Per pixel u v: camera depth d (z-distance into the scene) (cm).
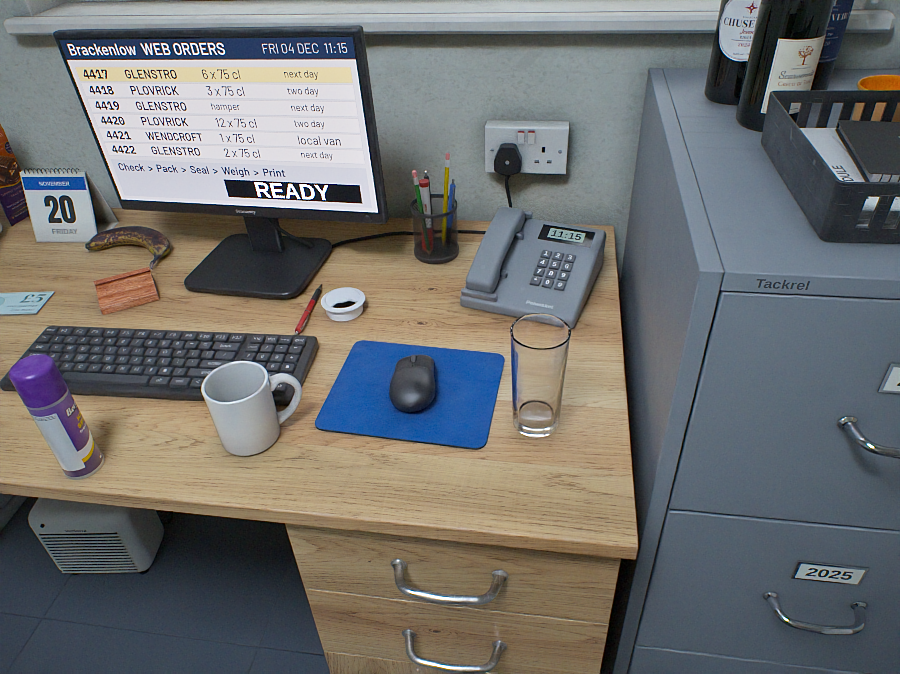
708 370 69.9
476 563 83.2
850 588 87.8
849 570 85.2
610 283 113.8
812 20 79.2
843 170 72.1
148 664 140.2
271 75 99.3
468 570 84.3
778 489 78.9
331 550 86.2
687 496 81.9
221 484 82.7
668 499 82.8
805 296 63.2
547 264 110.4
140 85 105.4
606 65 113.8
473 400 92.0
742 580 90.1
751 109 87.4
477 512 77.8
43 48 126.9
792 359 67.5
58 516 144.1
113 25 118.7
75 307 114.5
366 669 104.6
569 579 82.3
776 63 82.7
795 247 65.6
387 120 125.4
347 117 100.4
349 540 84.2
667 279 80.5
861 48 106.5
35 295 117.3
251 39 96.7
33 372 75.0
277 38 95.7
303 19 113.6
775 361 68.0
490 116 122.0
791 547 84.6
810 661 99.3
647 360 92.6
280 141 105.5
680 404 73.3
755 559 87.1
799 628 87.4
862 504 78.3
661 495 82.5
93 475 84.7
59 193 129.0
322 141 103.8
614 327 104.2
